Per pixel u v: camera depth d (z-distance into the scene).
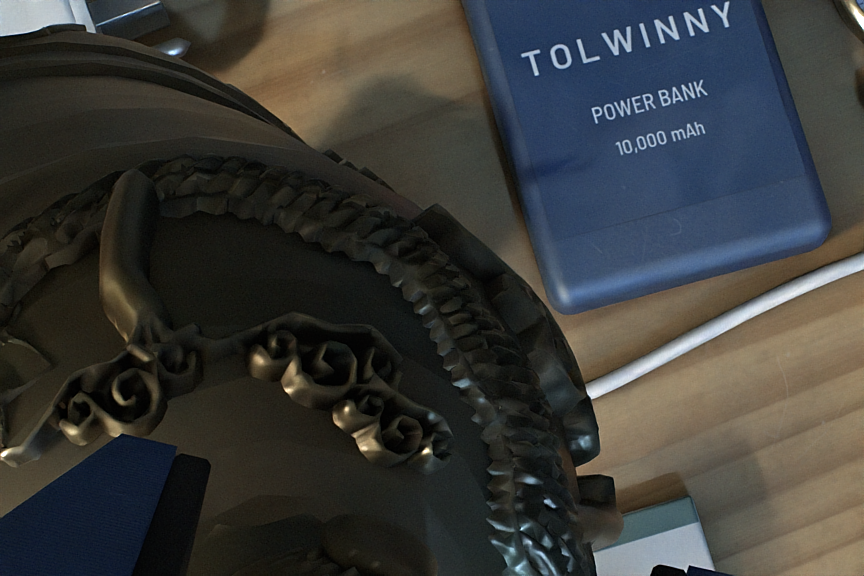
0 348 0.105
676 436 0.406
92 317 0.105
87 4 0.396
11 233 0.107
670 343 0.406
